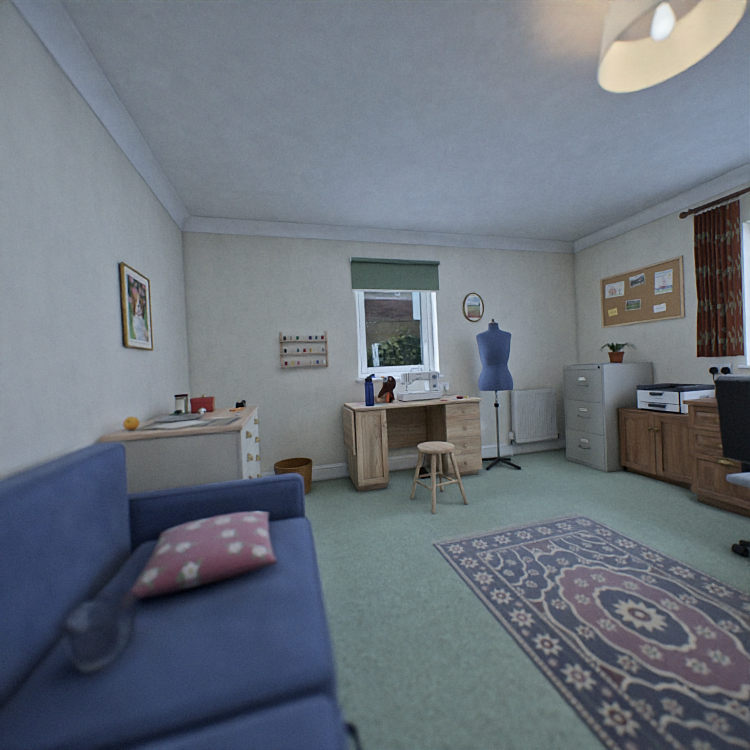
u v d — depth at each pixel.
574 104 1.817
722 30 1.124
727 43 1.498
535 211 3.107
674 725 0.962
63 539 0.919
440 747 0.939
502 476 3.124
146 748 0.598
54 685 0.711
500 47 1.467
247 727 0.611
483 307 3.717
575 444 3.426
